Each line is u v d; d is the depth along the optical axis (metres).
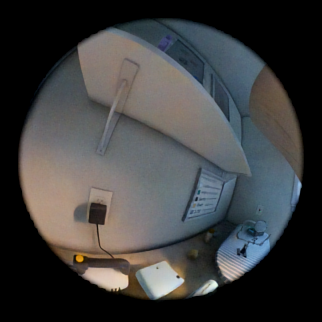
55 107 0.143
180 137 0.313
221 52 0.386
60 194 0.167
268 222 0.433
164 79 0.107
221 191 0.632
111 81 0.124
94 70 0.095
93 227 0.215
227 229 0.619
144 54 0.071
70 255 0.126
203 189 0.483
